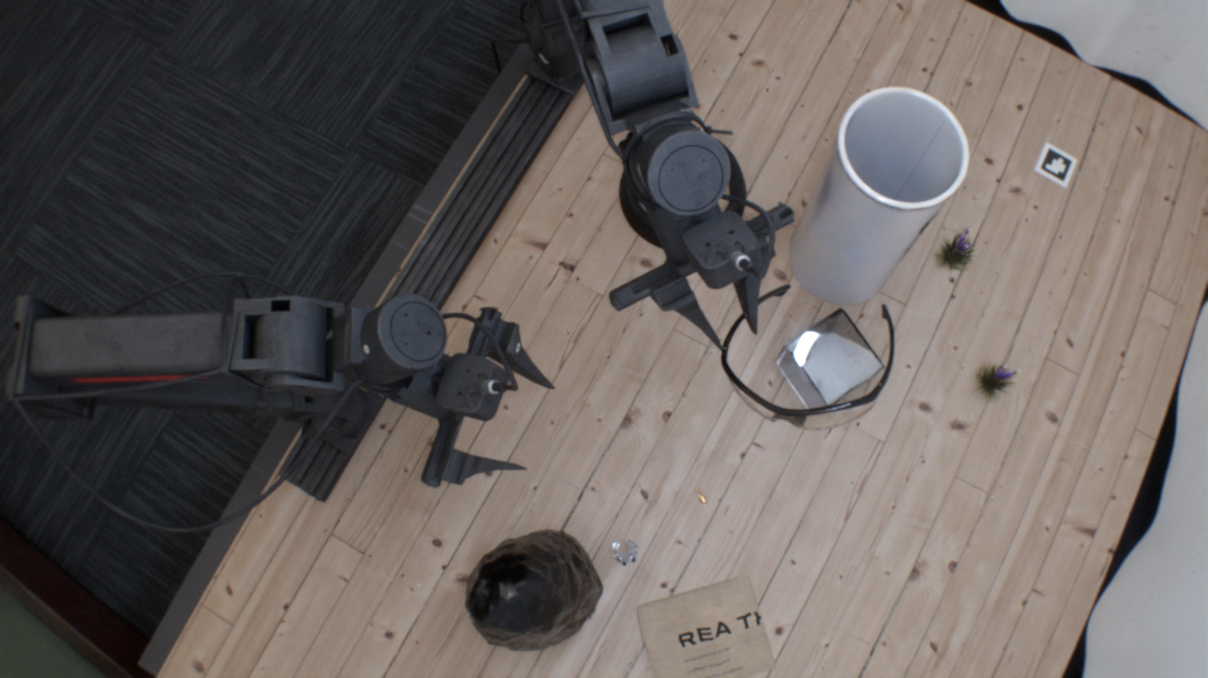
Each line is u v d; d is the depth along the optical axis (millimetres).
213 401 832
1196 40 1008
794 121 1120
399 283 1059
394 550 998
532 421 1031
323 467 1004
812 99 1127
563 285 1073
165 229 1945
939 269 1063
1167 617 788
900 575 971
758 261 683
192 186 1971
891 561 976
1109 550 967
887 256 909
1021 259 1063
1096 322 1039
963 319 1045
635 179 701
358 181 1957
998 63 1135
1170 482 970
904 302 1053
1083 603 953
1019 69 1132
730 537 990
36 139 2026
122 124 2024
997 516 984
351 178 1959
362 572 992
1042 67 1132
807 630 960
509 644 836
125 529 1770
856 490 998
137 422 1830
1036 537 975
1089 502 983
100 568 1750
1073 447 1000
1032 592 959
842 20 1157
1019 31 1148
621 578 982
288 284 1899
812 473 1005
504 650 966
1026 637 946
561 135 1124
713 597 969
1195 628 733
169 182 1976
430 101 2002
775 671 950
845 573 975
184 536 1764
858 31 1152
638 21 696
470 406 736
